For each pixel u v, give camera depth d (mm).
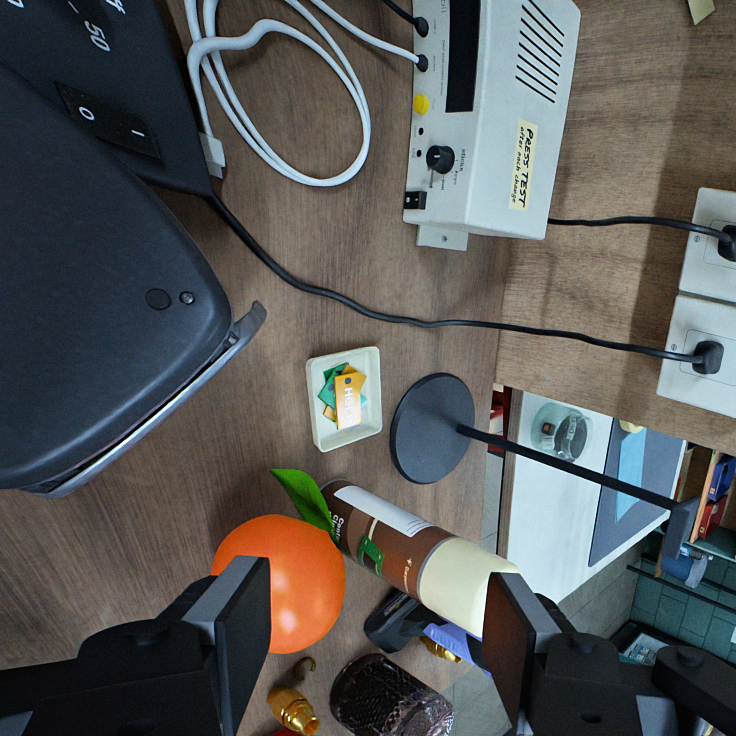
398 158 329
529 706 94
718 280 372
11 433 148
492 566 337
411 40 300
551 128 358
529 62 310
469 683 2158
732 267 364
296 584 293
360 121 293
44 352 149
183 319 162
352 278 342
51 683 52
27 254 148
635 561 3603
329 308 335
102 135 186
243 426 308
